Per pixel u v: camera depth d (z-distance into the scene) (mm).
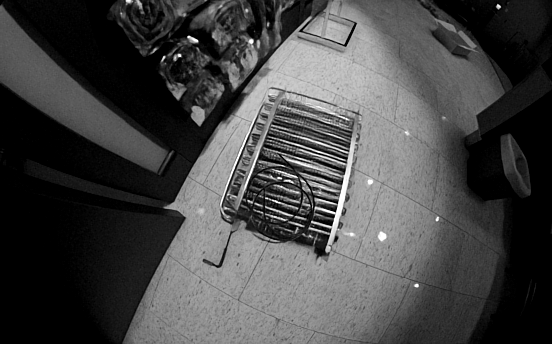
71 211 148
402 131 659
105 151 249
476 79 872
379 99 706
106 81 190
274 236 549
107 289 262
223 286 499
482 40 1506
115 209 250
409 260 509
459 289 438
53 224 114
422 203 570
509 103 293
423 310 436
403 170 609
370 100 702
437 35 982
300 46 805
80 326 148
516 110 254
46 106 99
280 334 447
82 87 155
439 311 421
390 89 728
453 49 901
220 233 551
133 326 411
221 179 602
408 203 572
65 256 137
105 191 585
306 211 493
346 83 727
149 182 420
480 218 531
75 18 71
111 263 268
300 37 822
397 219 556
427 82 769
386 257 519
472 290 421
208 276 507
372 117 675
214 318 461
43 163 118
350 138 548
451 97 750
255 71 721
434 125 677
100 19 111
